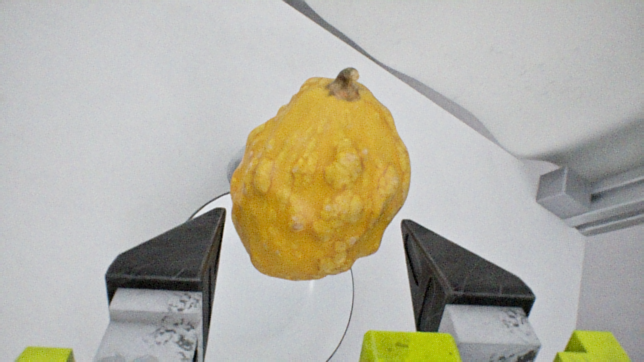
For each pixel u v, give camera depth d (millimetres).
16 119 347
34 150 346
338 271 176
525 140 530
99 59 385
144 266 141
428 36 463
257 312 372
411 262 186
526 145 535
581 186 533
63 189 347
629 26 397
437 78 514
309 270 177
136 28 405
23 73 358
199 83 415
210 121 409
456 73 500
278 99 444
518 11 415
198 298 138
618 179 516
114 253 349
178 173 385
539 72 467
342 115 169
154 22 414
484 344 134
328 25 752
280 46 461
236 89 429
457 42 463
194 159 394
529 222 535
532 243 527
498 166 539
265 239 174
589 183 540
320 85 178
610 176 552
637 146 511
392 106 499
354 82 180
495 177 532
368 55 776
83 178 355
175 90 404
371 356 120
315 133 166
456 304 146
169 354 126
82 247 341
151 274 138
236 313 365
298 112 172
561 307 519
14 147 341
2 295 313
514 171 548
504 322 142
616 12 391
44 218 336
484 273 157
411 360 120
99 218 351
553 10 405
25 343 311
